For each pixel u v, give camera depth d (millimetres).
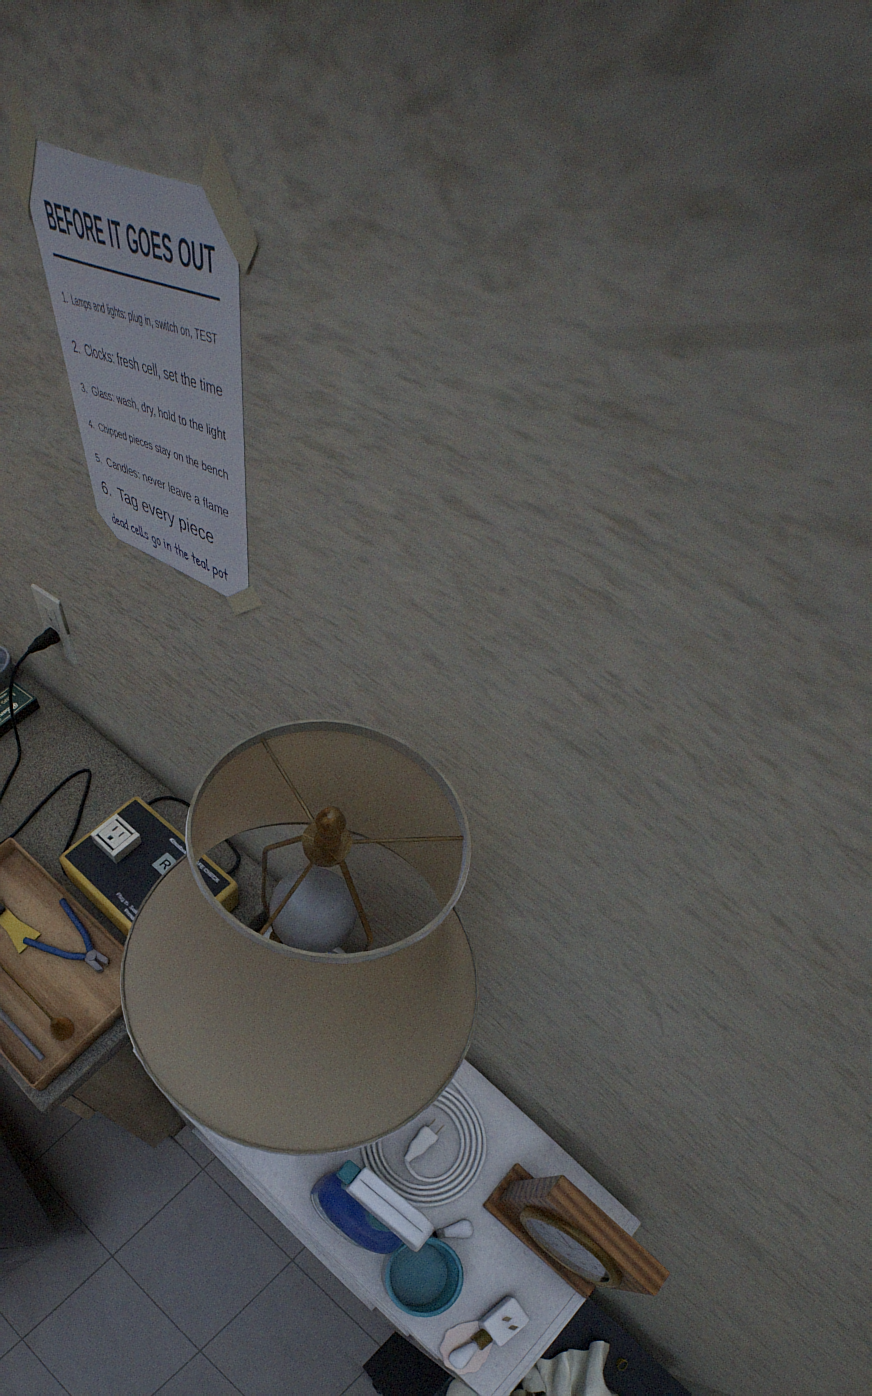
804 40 161
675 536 244
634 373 212
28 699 969
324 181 240
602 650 316
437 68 202
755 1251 579
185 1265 1447
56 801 918
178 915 440
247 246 278
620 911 446
